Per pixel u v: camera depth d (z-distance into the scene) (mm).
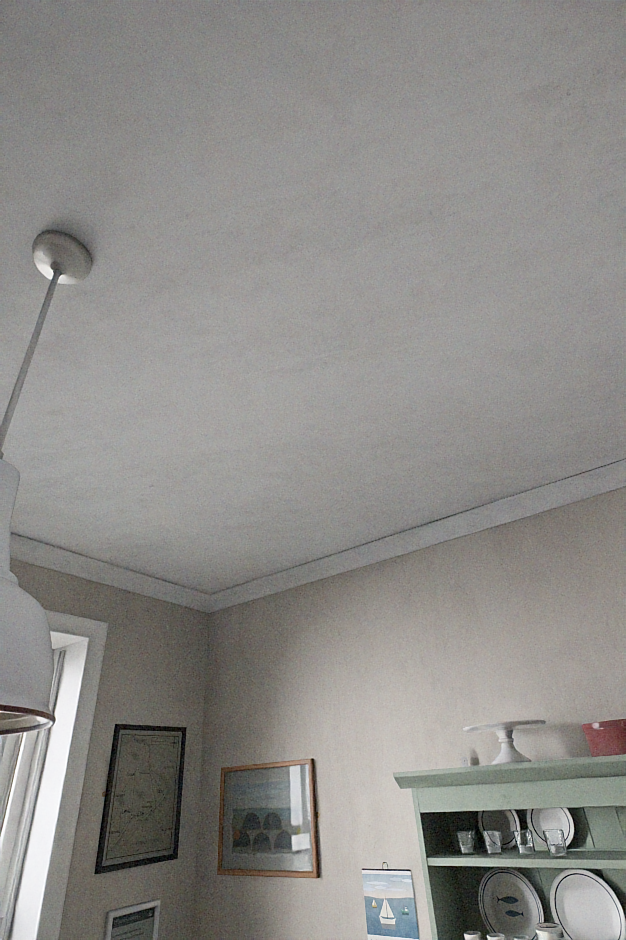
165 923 2161
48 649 650
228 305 1202
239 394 1476
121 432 1595
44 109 840
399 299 1218
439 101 865
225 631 2872
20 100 827
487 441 1765
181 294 1168
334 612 2496
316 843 2073
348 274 1149
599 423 1713
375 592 2407
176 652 2714
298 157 928
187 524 2170
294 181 965
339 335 1304
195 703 2698
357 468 1865
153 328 1248
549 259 1148
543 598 1961
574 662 1813
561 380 1510
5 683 559
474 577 2155
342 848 2015
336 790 2126
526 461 1896
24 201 966
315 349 1341
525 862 1459
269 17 757
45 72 797
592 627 1825
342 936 1886
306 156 928
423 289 1197
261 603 2800
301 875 2046
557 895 1543
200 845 2398
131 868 2127
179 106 848
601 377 1510
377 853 1933
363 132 899
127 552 2380
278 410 1550
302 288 1174
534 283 1202
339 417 1598
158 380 1405
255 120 873
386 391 1504
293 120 876
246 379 1423
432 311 1256
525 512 2131
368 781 2064
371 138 908
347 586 2514
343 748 2183
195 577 2711
